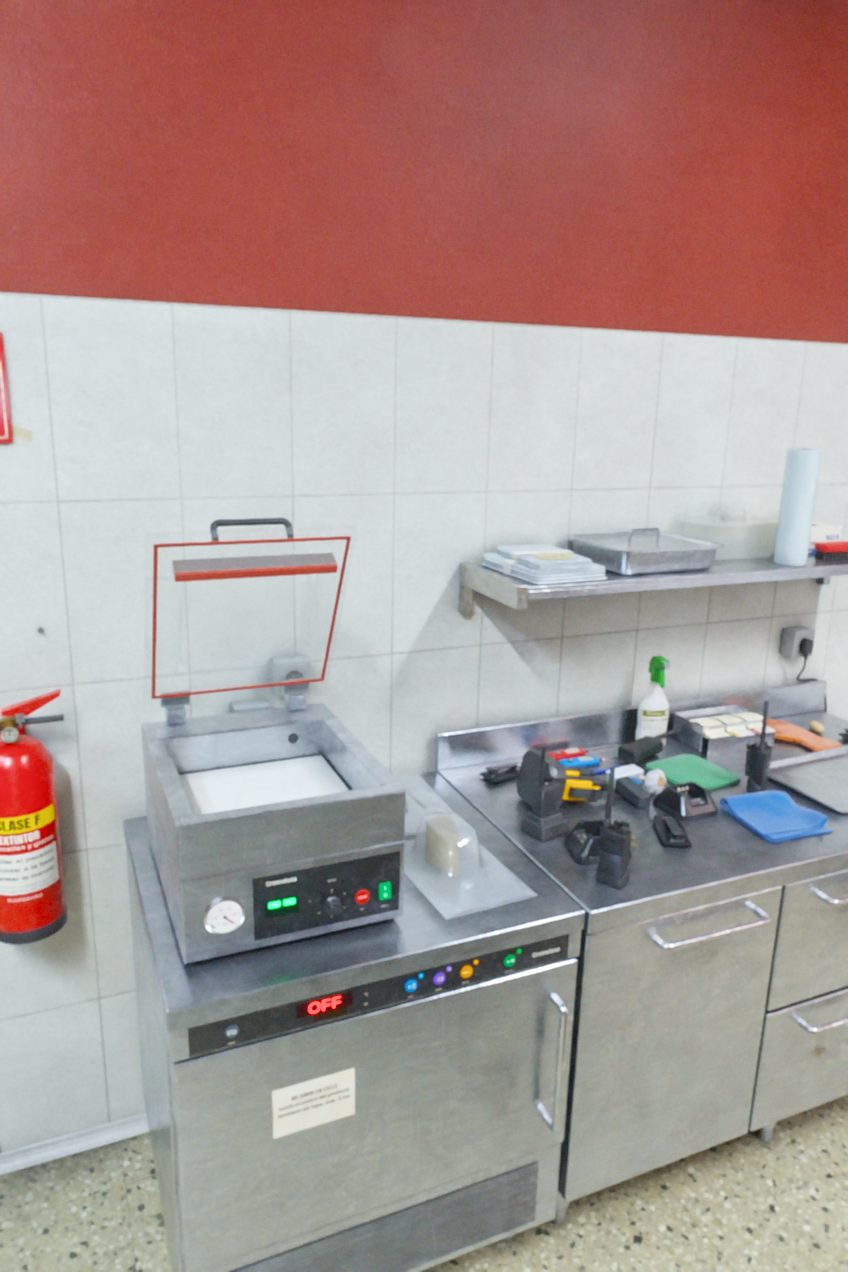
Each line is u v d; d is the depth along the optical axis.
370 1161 1.654
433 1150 1.710
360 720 2.251
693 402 2.415
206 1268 1.577
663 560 2.173
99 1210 2.048
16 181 1.686
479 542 2.261
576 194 2.141
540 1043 1.753
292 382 1.976
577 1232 2.022
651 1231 2.028
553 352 2.212
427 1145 1.701
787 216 2.396
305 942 1.590
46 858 1.856
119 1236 1.986
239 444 1.964
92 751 2.002
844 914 2.035
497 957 1.653
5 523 1.817
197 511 1.964
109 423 1.848
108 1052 2.201
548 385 2.229
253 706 2.072
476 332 2.118
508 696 2.412
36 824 1.822
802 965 2.020
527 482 2.274
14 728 1.802
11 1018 2.082
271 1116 1.540
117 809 2.058
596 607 2.455
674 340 2.343
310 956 1.551
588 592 2.067
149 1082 1.953
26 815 1.804
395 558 2.180
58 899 1.906
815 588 2.769
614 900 1.747
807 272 2.468
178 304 1.847
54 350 1.775
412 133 1.954
